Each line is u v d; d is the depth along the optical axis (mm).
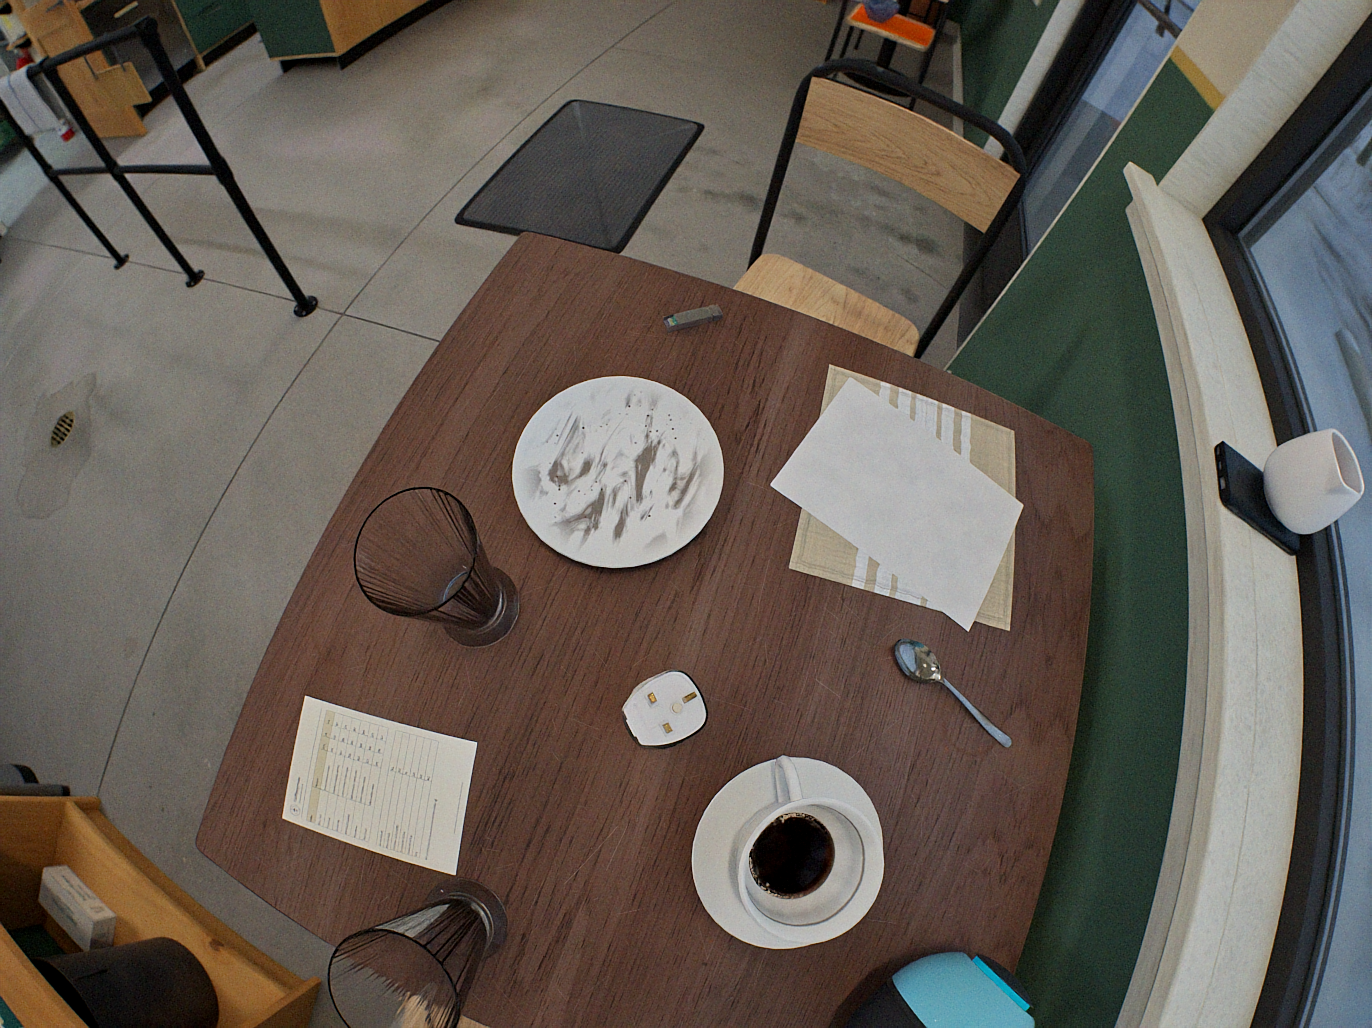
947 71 2337
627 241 1534
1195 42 420
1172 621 410
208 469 1184
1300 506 290
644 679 394
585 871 343
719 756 379
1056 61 1094
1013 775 384
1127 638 469
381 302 1403
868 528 448
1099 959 318
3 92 570
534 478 429
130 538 1094
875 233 1653
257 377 1292
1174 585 421
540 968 314
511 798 356
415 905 321
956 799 376
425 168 1638
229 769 335
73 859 693
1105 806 407
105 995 423
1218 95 391
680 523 425
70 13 976
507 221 1531
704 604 417
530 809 355
